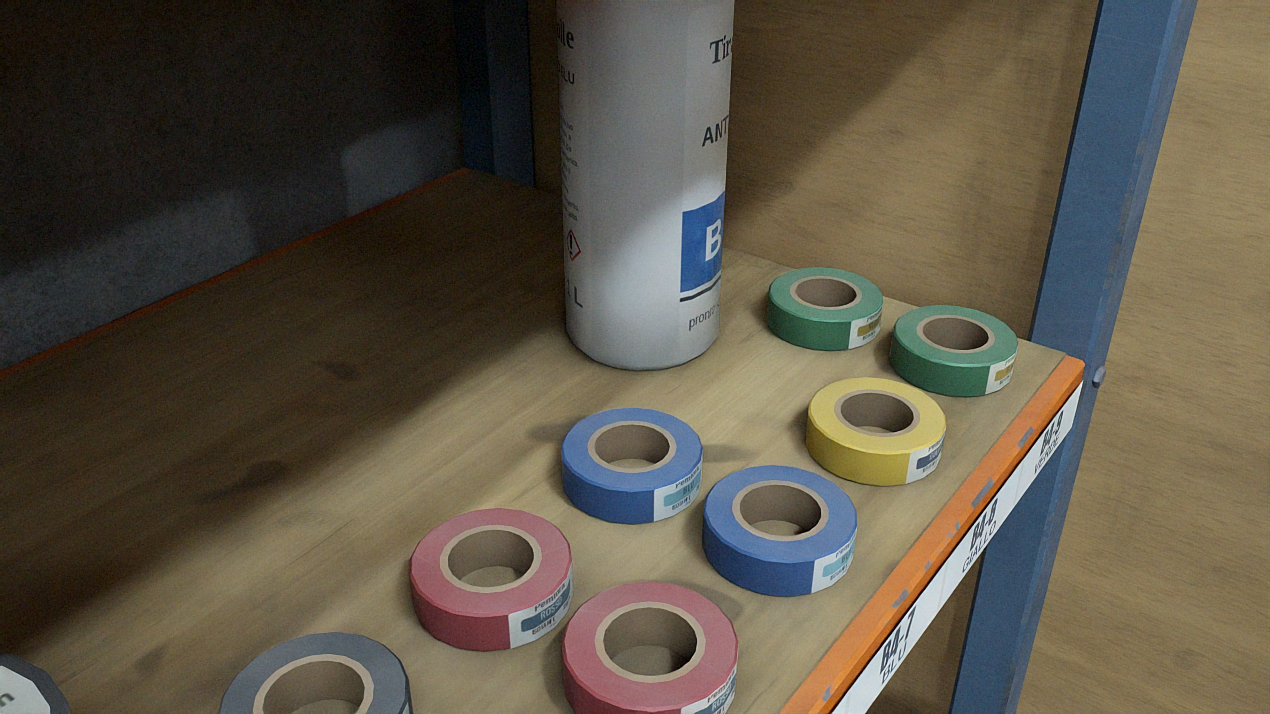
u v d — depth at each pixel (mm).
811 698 405
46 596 448
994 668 727
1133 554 736
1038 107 652
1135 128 538
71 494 502
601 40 501
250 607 443
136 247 693
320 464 521
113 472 516
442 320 634
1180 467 692
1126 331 676
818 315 601
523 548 452
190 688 408
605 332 577
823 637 430
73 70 627
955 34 663
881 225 745
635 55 500
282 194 769
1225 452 671
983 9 647
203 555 468
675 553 470
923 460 506
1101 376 618
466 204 768
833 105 730
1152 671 764
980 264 715
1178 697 761
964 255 719
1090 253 576
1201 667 741
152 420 551
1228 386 654
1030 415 557
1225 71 587
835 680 413
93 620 437
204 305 648
